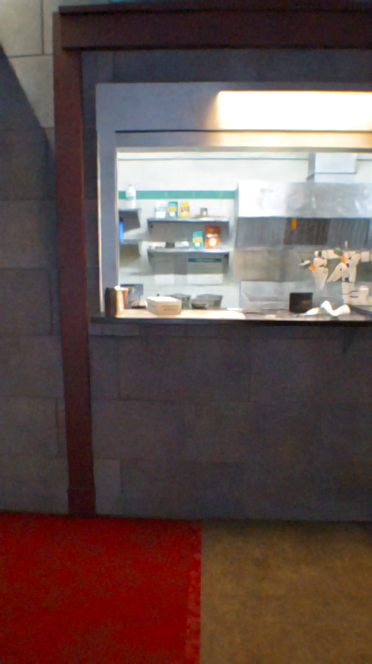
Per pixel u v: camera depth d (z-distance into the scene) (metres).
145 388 1.997
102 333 1.964
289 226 4.393
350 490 2.035
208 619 1.485
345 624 1.454
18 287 1.947
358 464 2.015
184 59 1.751
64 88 1.764
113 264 1.879
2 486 2.125
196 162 4.581
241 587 1.639
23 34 1.762
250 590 1.623
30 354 1.997
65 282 1.901
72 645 1.366
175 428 2.024
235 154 4.547
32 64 1.781
